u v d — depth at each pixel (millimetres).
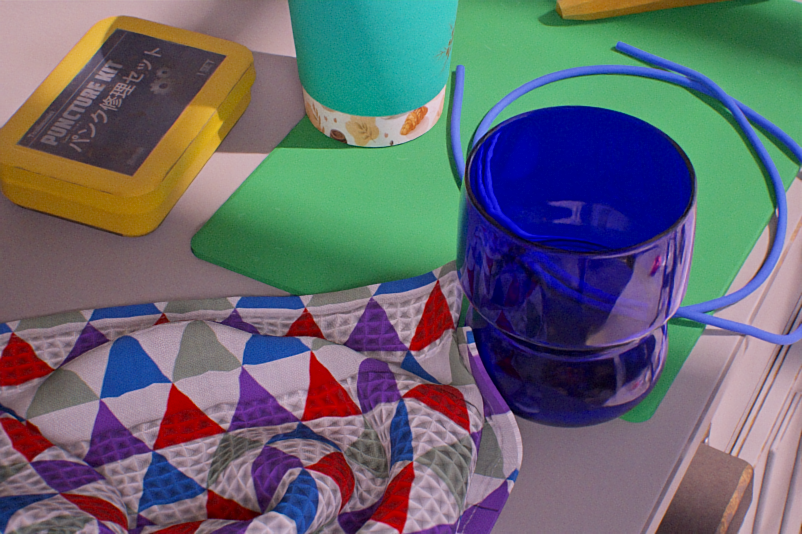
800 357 971
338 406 731
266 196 829
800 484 1100
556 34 916
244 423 734
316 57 825
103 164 803
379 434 714
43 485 679
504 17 926
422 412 693
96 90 840
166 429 732
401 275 793
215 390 741
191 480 713
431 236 811
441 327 742
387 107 834
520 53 905
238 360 738
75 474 688
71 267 801
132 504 702
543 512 707
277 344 736
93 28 873
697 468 813
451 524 672
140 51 861
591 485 716
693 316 769
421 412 693
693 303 782
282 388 738
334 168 843
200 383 741
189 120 824
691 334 769
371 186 834
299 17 818
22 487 679
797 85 888
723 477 811
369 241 808
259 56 908
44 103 833
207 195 835
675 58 903
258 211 822
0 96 885
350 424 725
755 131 864
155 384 739
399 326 758
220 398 740
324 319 772
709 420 756
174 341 742
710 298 784
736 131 863
